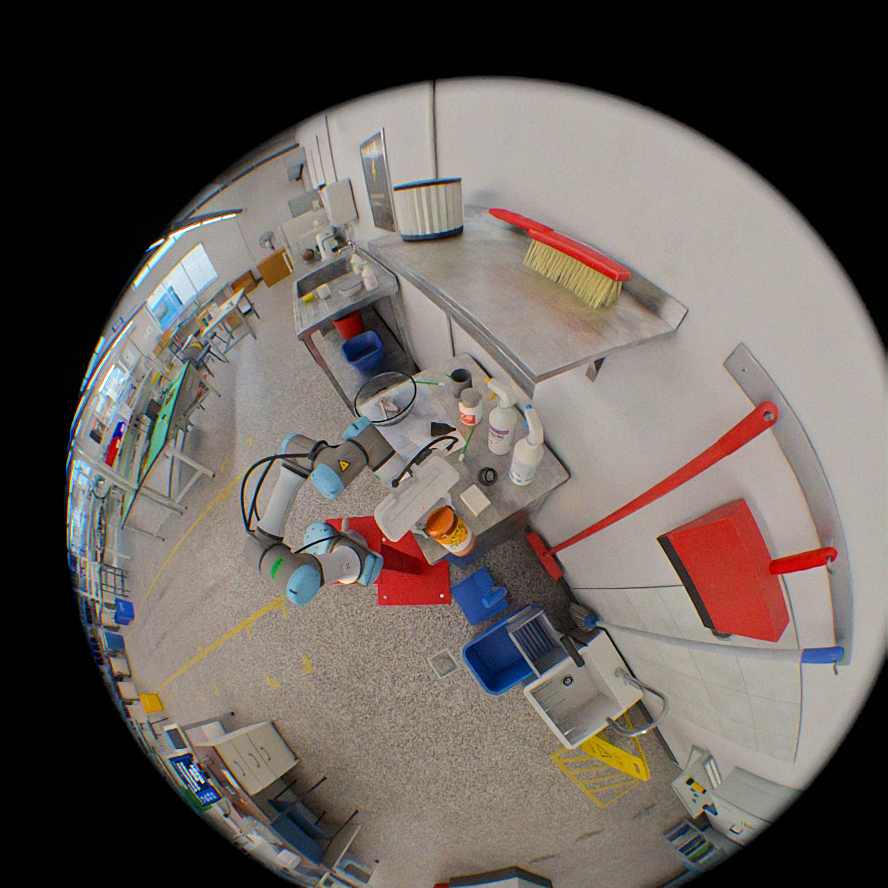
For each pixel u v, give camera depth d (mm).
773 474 212
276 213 1875
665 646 676
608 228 210
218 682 1093
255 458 1733
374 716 1216
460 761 1139
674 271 189
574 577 1223
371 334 1728
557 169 160
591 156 105
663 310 245
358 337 1696
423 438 761
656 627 688
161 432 976
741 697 347
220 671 1138
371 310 1992
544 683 1298
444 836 846
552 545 1281
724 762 413
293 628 1356
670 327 251
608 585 907
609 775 1064
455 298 244
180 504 1463
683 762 846
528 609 1144
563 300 249
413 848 742
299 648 1317
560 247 219
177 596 1272
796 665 180
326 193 562
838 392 70
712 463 271
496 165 208
